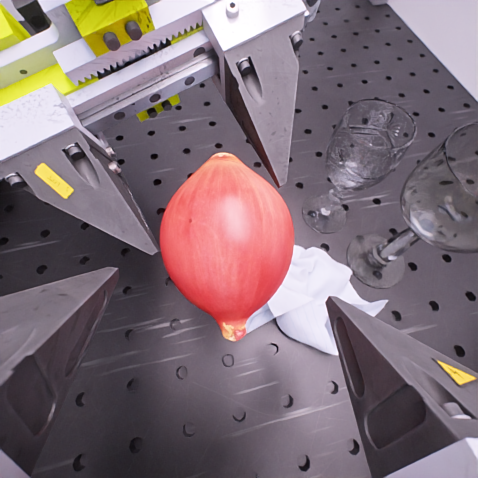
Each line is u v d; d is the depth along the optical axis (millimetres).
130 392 257
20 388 54
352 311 104
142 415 249
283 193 365
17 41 106
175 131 412
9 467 53
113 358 270
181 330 283
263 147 126
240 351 276
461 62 471
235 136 410
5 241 333
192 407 253
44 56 110
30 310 68
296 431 246
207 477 231
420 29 534
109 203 118
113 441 240
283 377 266
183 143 401
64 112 106
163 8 109
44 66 114
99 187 116
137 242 126
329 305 114
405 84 475
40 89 106
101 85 117
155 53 119
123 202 120
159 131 411
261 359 273
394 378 73
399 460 67
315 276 282
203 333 283
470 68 459
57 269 310
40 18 128
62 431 243
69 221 338
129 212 121
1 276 313
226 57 112
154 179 370
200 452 238
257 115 121
